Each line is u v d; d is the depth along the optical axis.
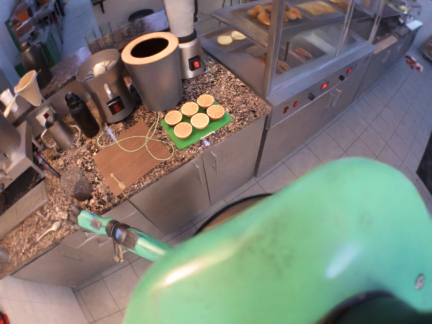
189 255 0.088
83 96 1.112
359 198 0.094
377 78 2.263
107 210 0.825
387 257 0.076
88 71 0.902
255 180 1.839
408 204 0.088
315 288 0.075
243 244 0.088
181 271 0.083
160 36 0.891
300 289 0.076
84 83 0.787
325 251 0.083
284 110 1.177
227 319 0.071
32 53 0.735
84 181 0.855
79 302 1.277
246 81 1.145
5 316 0.387
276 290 0.077
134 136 0.979
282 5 0.667
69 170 0.907
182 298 0.076
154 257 0.616
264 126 1.233
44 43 2.090
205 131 0.970
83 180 0.856
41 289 0.948
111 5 2.199
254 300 0.075
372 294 0.067
